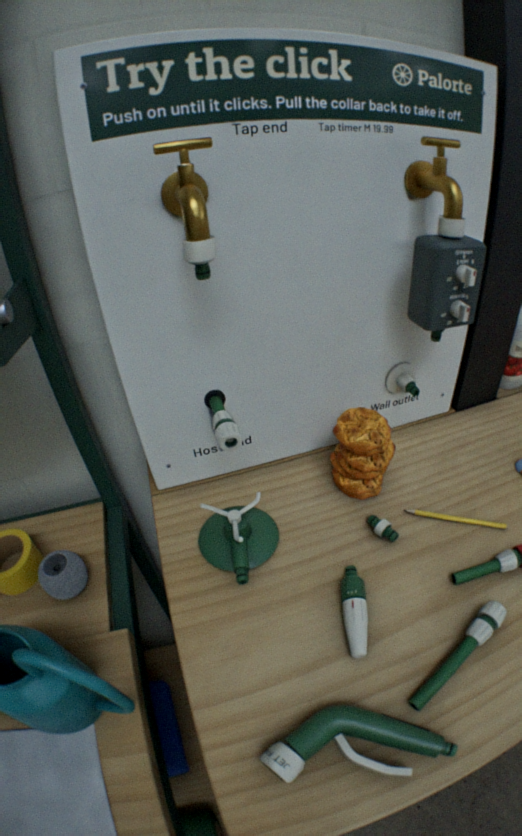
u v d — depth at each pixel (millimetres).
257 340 558
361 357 633
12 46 303
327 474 675
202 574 533
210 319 517
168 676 1003
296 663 427
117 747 355
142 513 818
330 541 567
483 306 653
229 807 293
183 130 373
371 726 335
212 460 659
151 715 429
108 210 398
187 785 751
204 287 490
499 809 693
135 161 377
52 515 662
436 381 723
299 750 319
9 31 288
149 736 384
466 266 455
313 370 618
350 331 598
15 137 379
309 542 568
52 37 317
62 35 320
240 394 601
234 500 640
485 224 580
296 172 438
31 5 276
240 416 625
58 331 527
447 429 746
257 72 353
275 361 587
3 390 569
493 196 541
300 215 472
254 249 481
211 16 362
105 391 634
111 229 412
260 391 610
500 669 387
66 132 333
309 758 335
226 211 442
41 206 444
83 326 561
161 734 821
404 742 320
